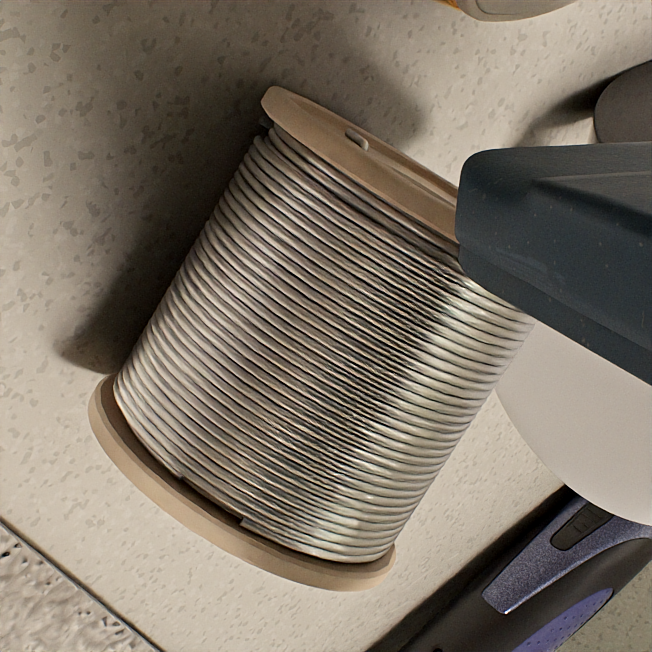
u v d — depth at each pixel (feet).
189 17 0.590
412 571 1.072
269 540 0.581
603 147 0.439
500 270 0.383
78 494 0.726
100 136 0.593
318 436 0.564
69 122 0.577
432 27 0.706
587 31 0.807
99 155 0.599
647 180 0.369
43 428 0.677
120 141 0.603
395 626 1.110
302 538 0.581
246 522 0.574
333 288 0.556
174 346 0.589
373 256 0.545
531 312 0.371
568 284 0.348
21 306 0.619
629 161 0.419
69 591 0.745
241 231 0.577
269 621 0.956
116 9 0.561
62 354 0.655
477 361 0.584
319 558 0.595
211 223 0.605
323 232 0.551
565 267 0.349
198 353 0.577
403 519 0.622
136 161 0.616
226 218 0.596
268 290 0.561
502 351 0.590
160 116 0.611
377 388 0.563
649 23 0.849
